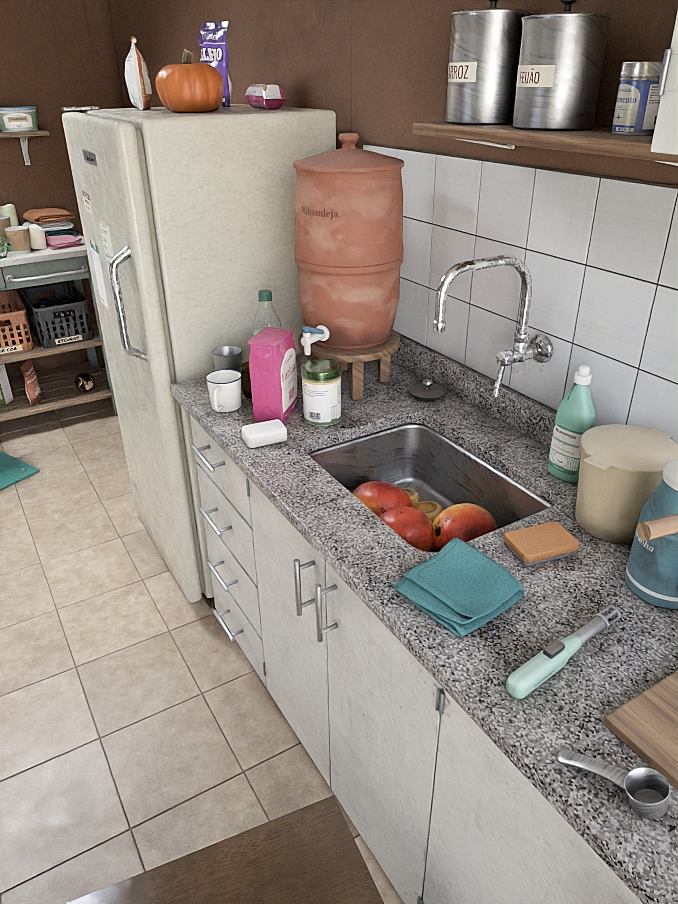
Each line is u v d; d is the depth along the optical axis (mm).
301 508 1248
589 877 802
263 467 1379
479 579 1034
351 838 1149
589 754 793
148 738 1842
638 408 1228
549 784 761
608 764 756
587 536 1163
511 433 1494
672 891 658
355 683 1284
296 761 1775
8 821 1638
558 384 1380
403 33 1513
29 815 1651
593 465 1072
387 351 1607
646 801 734
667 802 709
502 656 928
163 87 1653
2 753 1804
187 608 2289
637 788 746
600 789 754
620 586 1049
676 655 924
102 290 2048
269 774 1743
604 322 1242
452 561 1066
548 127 1064
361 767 1376
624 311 1199
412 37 1492
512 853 944
